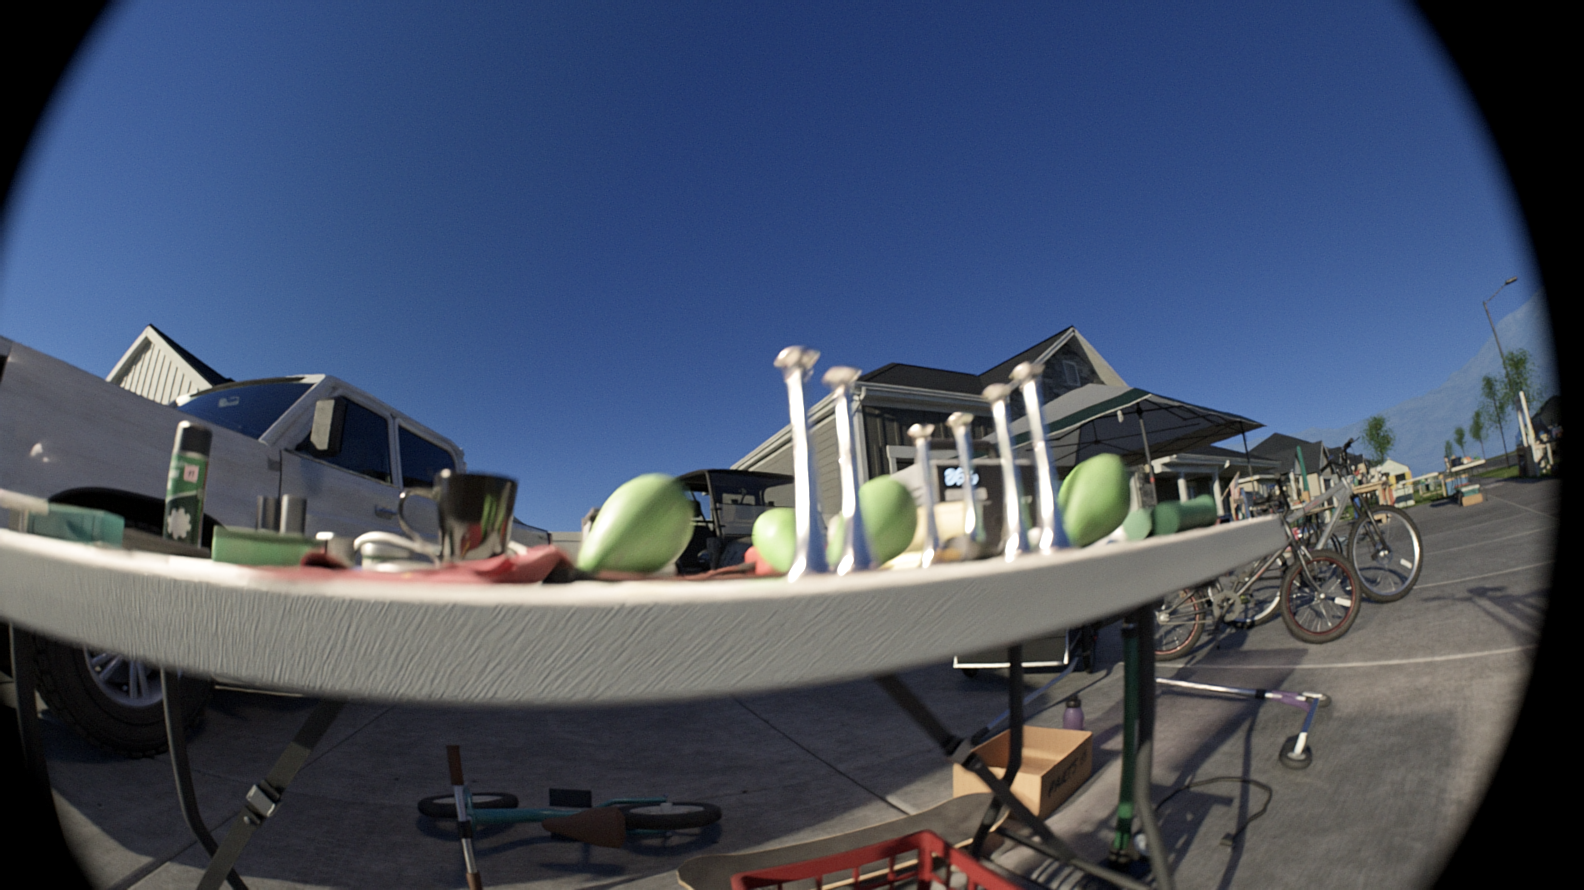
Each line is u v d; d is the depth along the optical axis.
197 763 0.860
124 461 0.857
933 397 10.212
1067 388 12.191
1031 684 2.370
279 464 1.719
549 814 1.067
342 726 1.647
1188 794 0.881
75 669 0.539
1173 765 1.066
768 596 0.202
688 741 2.007
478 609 0.164
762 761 1.744
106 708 0.619
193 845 0.501
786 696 2.782
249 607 0.129
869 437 9.781
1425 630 1.009
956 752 0.527
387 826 0.950
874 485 0.416
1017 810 0.530
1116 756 1.259
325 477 2.063
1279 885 0.417
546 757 1.714
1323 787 0.606
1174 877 0.597
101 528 0.212
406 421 3.110
